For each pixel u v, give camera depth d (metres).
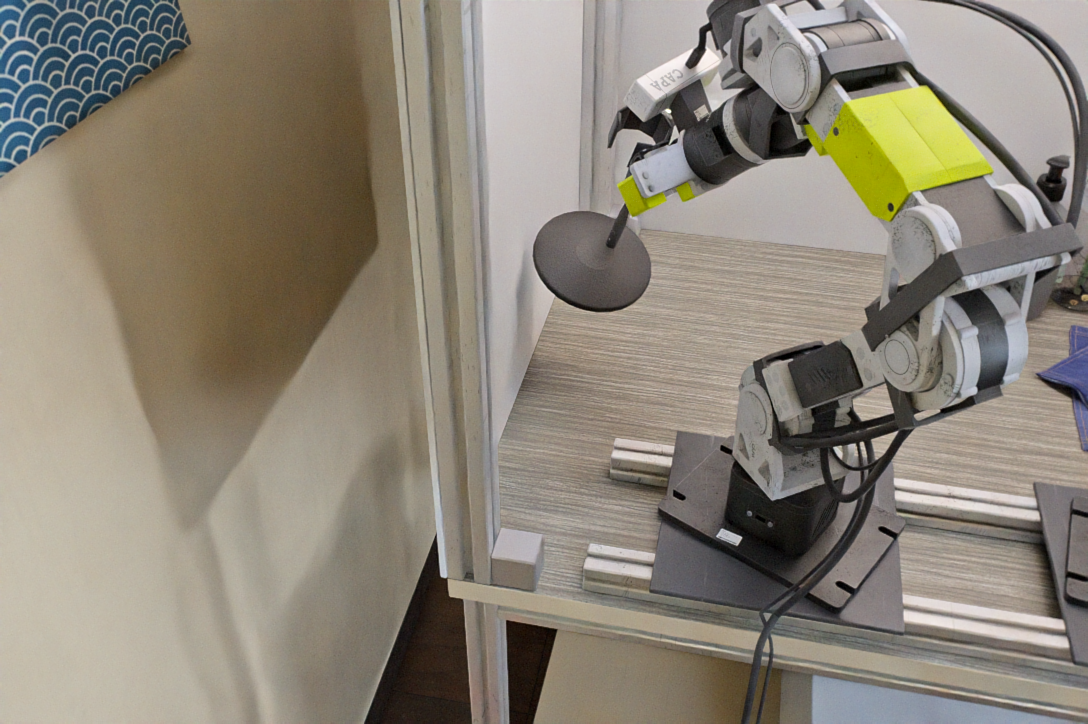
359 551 1.550
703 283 1.293
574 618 0.904
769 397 0.814
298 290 1.206
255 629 1.198
